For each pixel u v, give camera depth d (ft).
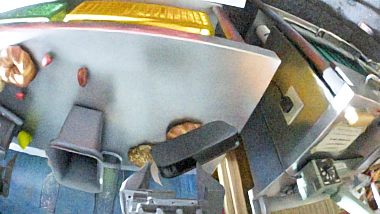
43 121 1.555
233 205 2.486
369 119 1.176
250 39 3.325
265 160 2.213
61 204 2.226
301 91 1.742
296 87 1.819
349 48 3.401
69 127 1.276
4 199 2.356
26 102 1.368
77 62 1.197
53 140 1.121
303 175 1.743
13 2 0.746
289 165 1.773
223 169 2.863
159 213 0.624
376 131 1.606
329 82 1.433
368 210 1.405
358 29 3.514
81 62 1.202
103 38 1.109
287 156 1.826
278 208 2.290
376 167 2.632
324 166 1.637
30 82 1.159
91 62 1.215
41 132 1.661
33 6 1.871
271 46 2.289
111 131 1.722
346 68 1.543
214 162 2.238
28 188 1.958
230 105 1.615
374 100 1.227
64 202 2.199
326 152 1.687
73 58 1.170
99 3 2.103
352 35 3.672
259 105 2.491
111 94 1.428
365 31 3.301
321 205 2.684
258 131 2.450
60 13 1.921
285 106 1.817
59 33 1.022
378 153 1.631
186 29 2.569
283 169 1.811
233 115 1.703
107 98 1.450
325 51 2.323
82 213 2.145
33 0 0.792
